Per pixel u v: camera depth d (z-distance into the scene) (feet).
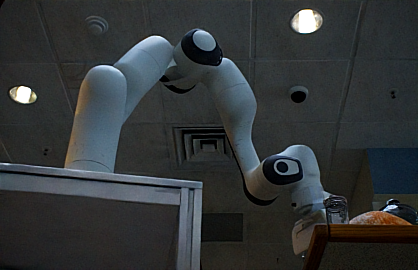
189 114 13.379
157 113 13.372
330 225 3.966
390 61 11.893
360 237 3.919
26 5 10.965
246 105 5.278
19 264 4.447
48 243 4.161
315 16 11.351
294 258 19.041
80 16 11.147
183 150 14.663
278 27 11.249
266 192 5.184
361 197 14.828
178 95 12.873
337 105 13.009
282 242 18.188
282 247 18.449
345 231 3.937
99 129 4.393
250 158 5.490
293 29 11.264
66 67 12.251
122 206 3.487
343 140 14.007
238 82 5.317
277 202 16.323
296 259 19.095
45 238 4.102
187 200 3.485
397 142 14.019
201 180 15.530
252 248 18.548
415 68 12.033
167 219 3.850
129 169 15.202
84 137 4.351
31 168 3.469
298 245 5.219
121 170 15.259
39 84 12.693
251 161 5.485
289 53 11.786
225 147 14.558
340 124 13.538
